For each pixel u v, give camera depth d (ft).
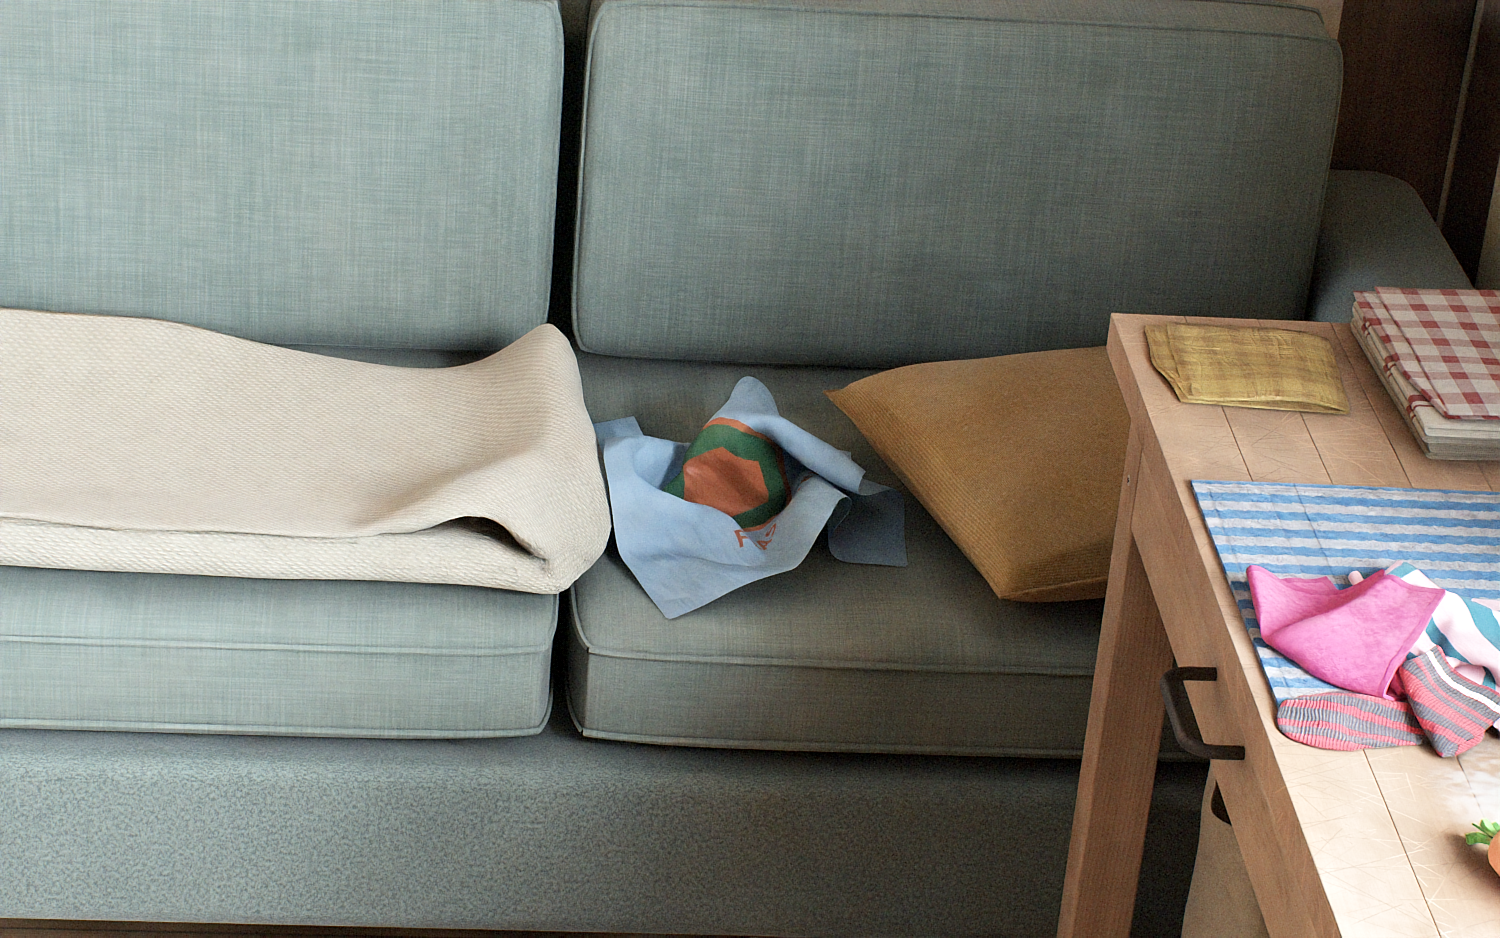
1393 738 7.784
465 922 10.773
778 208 11.656
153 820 10.514
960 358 11.991
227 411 11.159
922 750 10.625
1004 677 10.540
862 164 11.606
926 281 11.836
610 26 11.377
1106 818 10.199
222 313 11.699
